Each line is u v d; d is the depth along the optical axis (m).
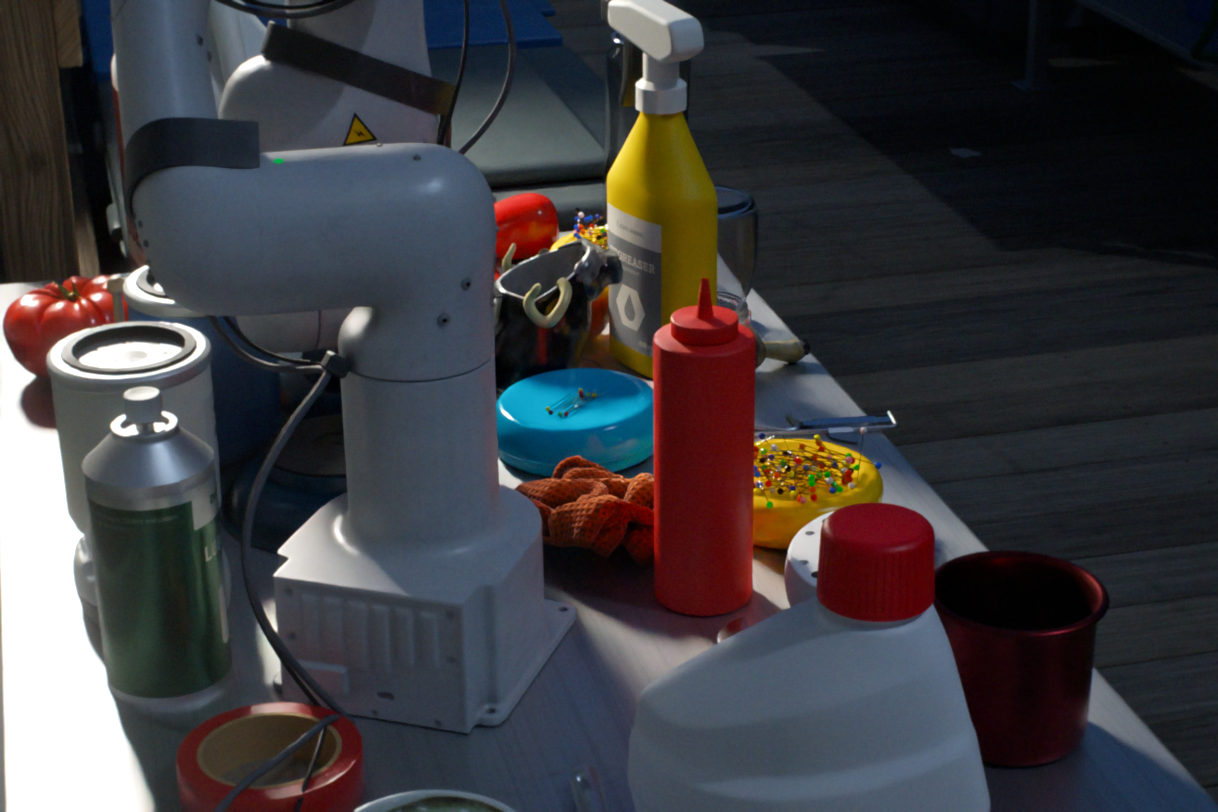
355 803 1.103
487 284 1.146
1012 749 1.123
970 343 4.003
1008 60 5.725
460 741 1.160
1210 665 2.968
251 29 1.561
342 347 1.159
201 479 1.163
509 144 2.137
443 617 1.142
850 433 1.500
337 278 1.114
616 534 1.310
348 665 1.172
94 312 1.566
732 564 1.267
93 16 2.710
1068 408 3.735
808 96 5.459
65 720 1.184
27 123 1.844
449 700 1.160
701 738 0.775
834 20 6.140
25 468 1.469
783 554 1.344
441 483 1.166
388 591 1.148
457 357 1.144
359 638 1.161
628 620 1.274
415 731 1.169
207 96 1.137
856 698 0.746
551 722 1.176
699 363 1.215
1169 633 3.047
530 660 1.215
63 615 1.288
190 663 1.191
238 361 1.431
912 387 3.826
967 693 1.122
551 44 2.606
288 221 1.099
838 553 0.740
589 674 1.220
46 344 1.555
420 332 1.132
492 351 1.170
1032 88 5.475
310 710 1.142
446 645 1.148
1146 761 1.135
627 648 1.245
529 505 1.236
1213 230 4.534
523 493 1.372
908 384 3.838
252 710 1.143
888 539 0.738
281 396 1.527
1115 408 3.733
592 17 6.200
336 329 1.331
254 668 1.230
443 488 1.168
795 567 1.252
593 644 1.250
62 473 1.355
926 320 4.105
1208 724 2.834
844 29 6.049
